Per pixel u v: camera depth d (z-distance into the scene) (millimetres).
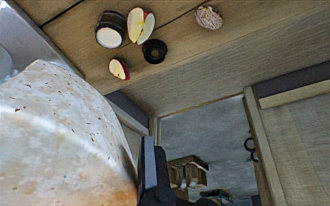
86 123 107
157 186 90
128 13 427
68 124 93
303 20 1486
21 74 114
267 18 440
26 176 91
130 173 113
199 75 1917
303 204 1403
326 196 1377
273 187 1512
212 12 407
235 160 3637
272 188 1512
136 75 571
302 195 1427
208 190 5250
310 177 1457
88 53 508
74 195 101
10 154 85
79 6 413
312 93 1700
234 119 2547
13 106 80
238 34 471
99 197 106
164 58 490
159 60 507
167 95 2147
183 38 477
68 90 129
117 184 105
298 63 1818
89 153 93
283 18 441
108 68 549
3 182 90
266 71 1891
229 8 421
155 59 513
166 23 450
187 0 407
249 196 5866
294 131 1657
